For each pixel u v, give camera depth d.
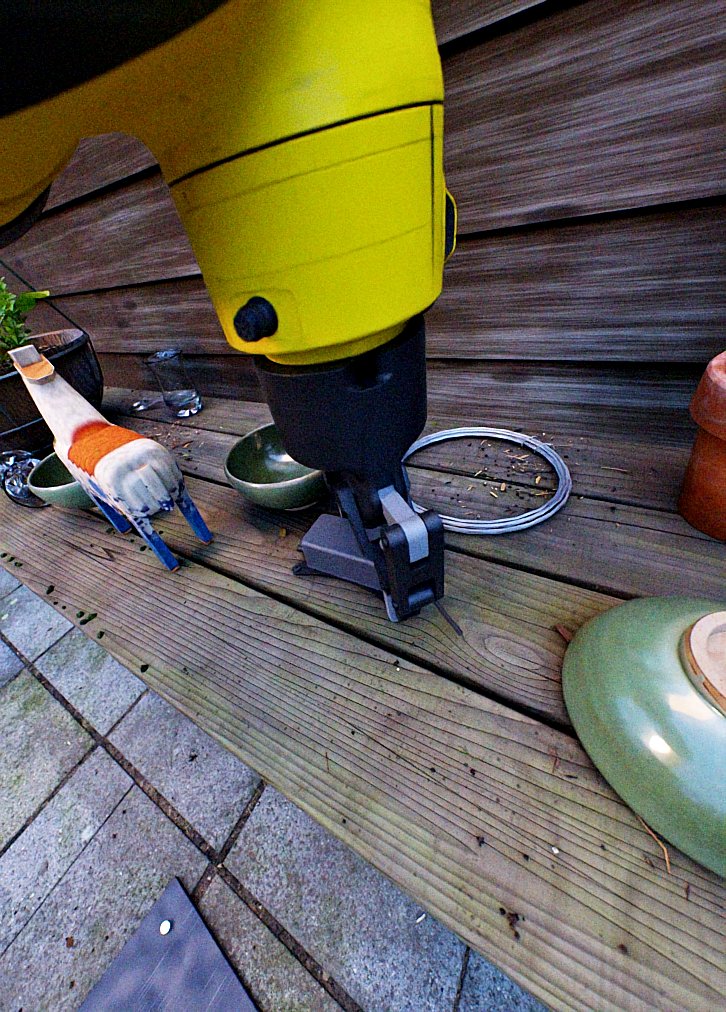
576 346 0.345
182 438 0.505
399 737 0.183
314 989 0.606
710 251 0.270
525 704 0.186
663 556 0.235
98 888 0.751
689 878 0.132
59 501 0.345
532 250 0.323
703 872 0.133
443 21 0.262
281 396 0.139
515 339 0.368
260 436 0.358
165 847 0.783
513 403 0.414
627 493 0.282
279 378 0.132
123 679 1.112
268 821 0.787
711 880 0.131
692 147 0.243
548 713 0.181
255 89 0.075
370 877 0.695
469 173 0.308
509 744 0.172
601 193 0.275
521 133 0.280
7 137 0.055
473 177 0.308
